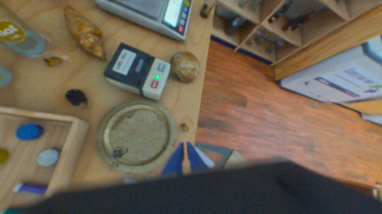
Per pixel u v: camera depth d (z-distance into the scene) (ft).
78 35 0.930
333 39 4.321
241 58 5.810
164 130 1.119
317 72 4.725
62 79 0.947
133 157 0.995
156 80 0.980
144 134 1.057
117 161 0.933
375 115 7.902
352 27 3.917
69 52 1.000
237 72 5.541
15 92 0.845
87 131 0.933
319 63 4.676
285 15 4.931
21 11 0.949
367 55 3.659
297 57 5.418
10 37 0.753
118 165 0.927
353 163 7.119
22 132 0.765
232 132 4.804
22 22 0.857
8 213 0.681
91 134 0.938
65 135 0.864
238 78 5.487
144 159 1.018
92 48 0.980
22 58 0.894
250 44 5.477
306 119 6.503
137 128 1.048
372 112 7.753
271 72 6.333
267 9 4.124
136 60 0.946
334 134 7.077
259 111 5.503
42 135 0.824
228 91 5.151
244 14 4.110
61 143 0.848
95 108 0.981
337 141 7.035
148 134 1.067
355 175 6.943
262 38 6.027
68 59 0.987
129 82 0.897
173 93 1.226
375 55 3.651
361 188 6.881
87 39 0.945
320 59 4.561
